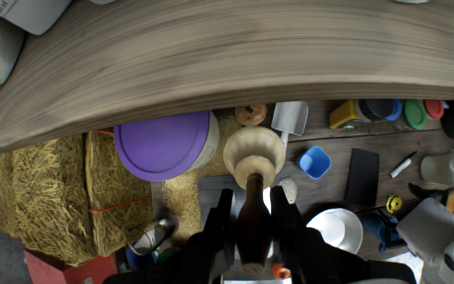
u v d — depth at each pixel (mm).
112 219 372
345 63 54
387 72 52
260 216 106
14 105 80
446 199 203
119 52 66
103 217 344
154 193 507
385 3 54
